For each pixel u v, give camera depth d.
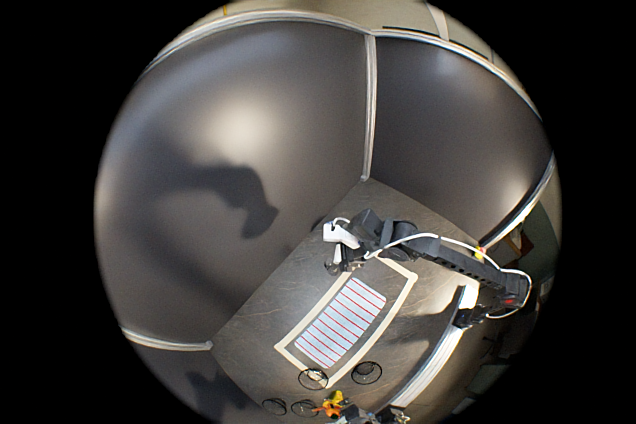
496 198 0.431
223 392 0.197
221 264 0.444
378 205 0.955
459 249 0.698
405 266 0.714
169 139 0.150
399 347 0.476
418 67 0.324
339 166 0.773
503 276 0.149
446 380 0.438
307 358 0.497
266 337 0.563
